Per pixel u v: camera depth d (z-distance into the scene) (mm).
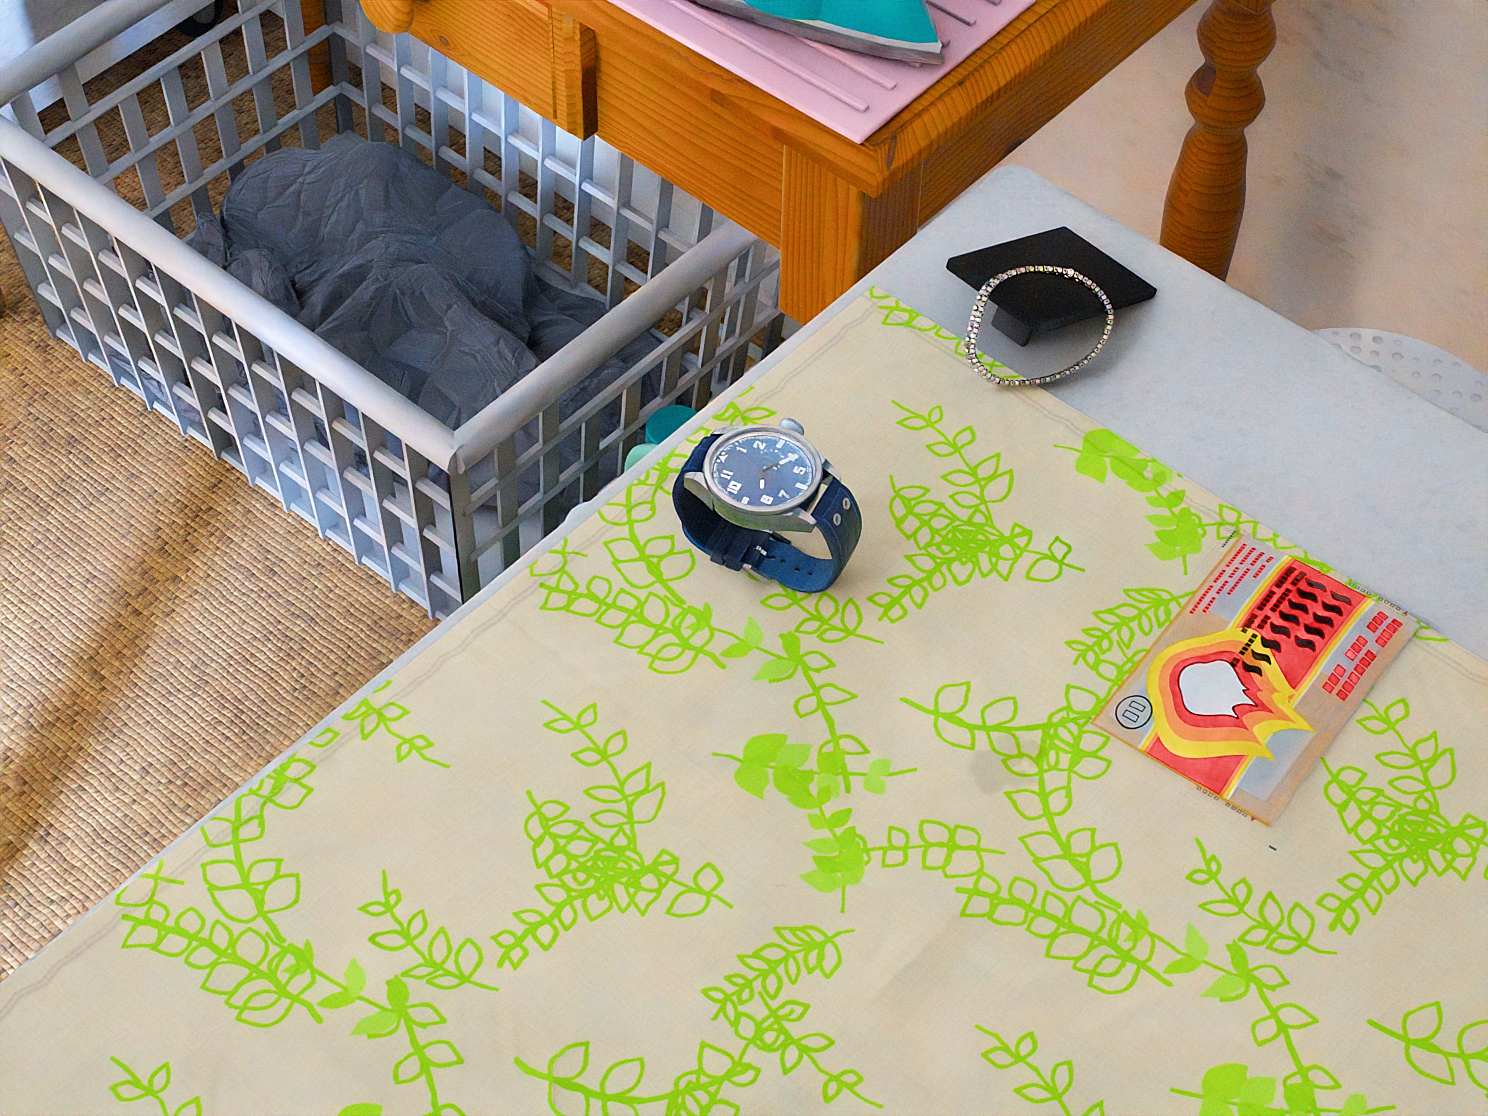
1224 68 1632
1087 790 1059
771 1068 982
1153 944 1016
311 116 2313
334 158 2207
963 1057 986
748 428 1097
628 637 1103
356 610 2044
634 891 1028
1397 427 1181
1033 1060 985
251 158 2349
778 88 1291
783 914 1022
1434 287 1743
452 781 1058
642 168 2220
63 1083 974
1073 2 1345
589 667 1093
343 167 2197
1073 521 1144
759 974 1006
